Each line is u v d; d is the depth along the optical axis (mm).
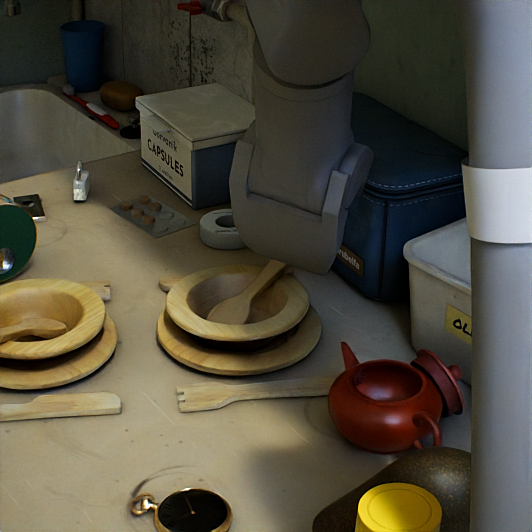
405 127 967
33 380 787
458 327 792
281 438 752
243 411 780
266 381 815
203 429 760
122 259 983
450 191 889
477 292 403
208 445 744
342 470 721
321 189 729
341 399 731
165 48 1506
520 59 367
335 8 597
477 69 380
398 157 910
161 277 940
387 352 852
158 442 746
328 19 601
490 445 410
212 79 1419
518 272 387
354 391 728
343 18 603
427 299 809
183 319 826
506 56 369
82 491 696
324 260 784
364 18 613
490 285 395
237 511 683
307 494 699
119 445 741
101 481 706
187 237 1024
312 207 744
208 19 1387
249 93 1351
